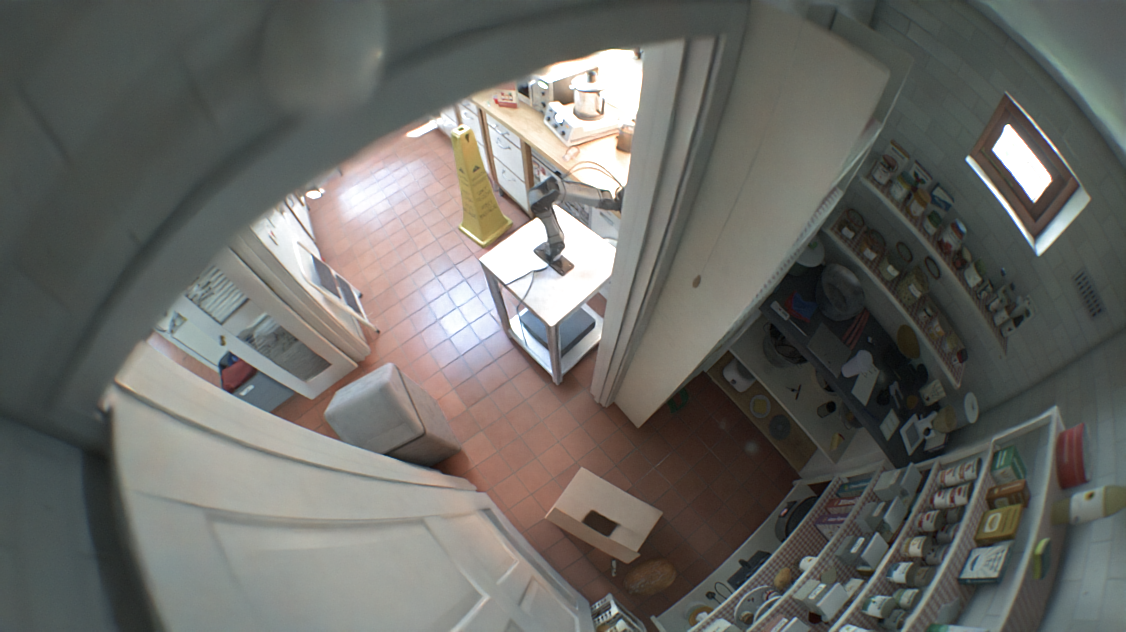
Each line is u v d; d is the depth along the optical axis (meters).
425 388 2.174
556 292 1.552
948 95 0.576
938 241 0.802
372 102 0.211
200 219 0.160
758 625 0.803
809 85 0.376
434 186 3.058
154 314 0.155
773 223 0.590
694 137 0.561
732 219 0.673
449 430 1.964
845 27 0.510
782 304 1.439
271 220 1.468
